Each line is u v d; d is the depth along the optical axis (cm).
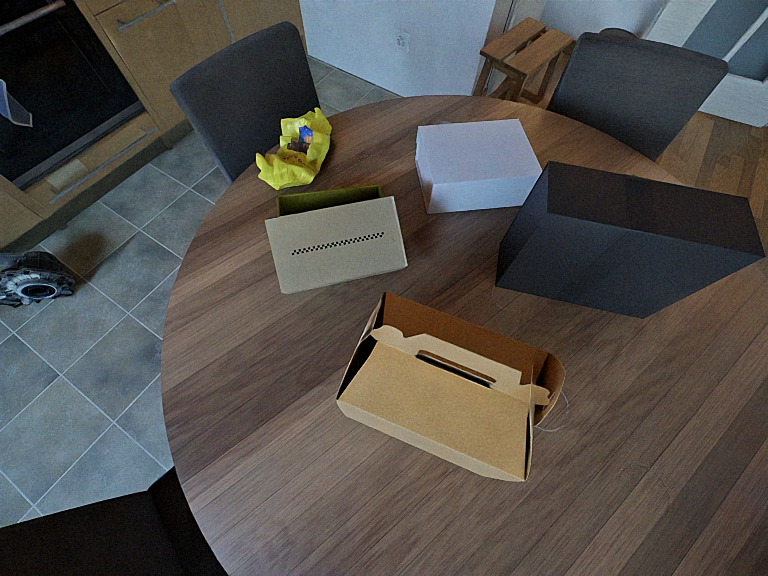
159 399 125.8
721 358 59.8
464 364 34.6
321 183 75.1
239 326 59.9
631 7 198.3
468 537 47.2
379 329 35.5
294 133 80.3
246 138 89.3
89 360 131.4
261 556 45.7
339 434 52.6
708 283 49.8
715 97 199.4
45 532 52.4
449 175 65.0
